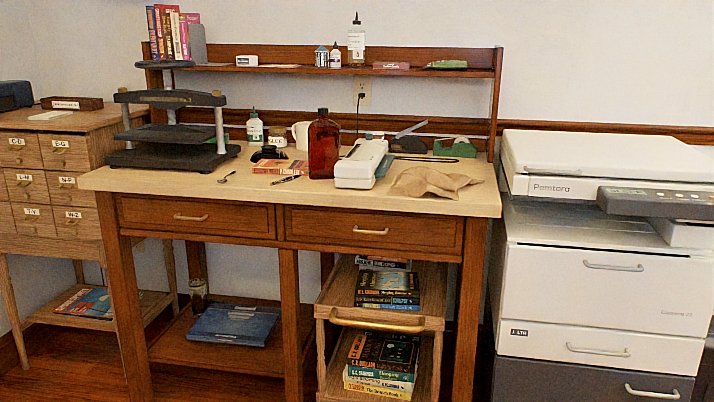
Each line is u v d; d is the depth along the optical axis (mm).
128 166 1698
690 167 1368
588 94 1830
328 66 1819
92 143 1709
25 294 2190
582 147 1578
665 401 1521
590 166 1388
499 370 1587
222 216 1573
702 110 1782
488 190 1485
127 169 1664
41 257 2263
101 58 2115
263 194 1486
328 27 1915
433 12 1834
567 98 1847
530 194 1437
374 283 1700
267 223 1553
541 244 1487
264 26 1956
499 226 1718
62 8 2075
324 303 1722
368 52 1874
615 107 1828
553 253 1438
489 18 1808
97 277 2479
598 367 1531
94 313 2100
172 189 1533
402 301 1670
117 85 2140
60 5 2073
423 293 1790
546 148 1562
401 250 1512
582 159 1439
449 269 2141
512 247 1454
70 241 1863
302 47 1911
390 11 1859
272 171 1617
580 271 1440
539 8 1770
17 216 1828
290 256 1581
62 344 2289
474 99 1905
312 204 1468
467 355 1571
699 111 1785
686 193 1326
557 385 1568
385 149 1714
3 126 1706
